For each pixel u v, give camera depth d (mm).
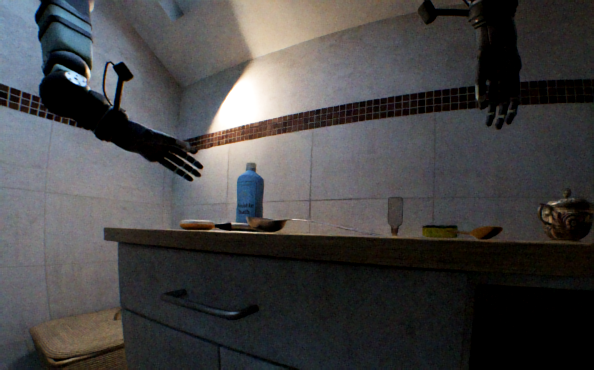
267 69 773
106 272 714
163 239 311
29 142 472
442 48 578
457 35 564
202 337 315
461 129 562
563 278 188
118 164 736
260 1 623
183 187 918
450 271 204
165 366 354
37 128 486
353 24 656
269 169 760
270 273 269
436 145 583
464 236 565
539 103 501
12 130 430
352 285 234
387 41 628
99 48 609
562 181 490
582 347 470
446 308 205
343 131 669
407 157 608
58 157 555
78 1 259
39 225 518
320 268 246
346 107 665
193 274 318
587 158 470
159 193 892
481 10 234
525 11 503
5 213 432
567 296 483
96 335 498
